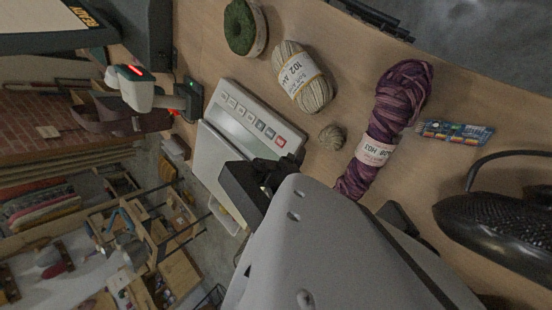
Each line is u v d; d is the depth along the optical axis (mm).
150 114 685
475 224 219
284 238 64
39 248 3440
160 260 2583
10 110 2923
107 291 3316
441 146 295
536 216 207
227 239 2746
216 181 545
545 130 246
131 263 2479
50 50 483
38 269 3399
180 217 2810
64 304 3232
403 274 74
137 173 4289
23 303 3161
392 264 75
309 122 409
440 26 913
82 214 3708
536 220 204
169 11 564
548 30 793
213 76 552
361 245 76
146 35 566
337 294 54
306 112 347
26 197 3558
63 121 3053
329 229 76
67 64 3297
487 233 213
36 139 2747
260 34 383
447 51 920
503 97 253
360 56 320
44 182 3835
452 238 250
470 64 895
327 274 58
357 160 327
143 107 507
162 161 3058
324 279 56
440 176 306
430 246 137
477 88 261
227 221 674
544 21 793
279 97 437
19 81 3145
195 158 578
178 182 3194
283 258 58
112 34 526
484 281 320
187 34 564
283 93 427
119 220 2566
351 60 329
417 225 346
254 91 477
